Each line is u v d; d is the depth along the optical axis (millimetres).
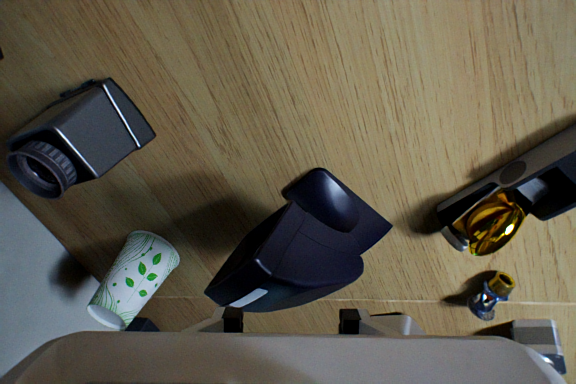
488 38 273
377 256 446
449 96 307
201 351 156
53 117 339
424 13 274
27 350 583
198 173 440
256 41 321
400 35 288
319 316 560
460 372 146
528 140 312
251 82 347
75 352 154
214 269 556
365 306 514
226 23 318
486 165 336
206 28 326
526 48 271
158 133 417
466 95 302
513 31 266
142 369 144
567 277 390
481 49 279
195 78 360
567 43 262
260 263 271
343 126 350
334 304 530
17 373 132
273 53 324
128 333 170
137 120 398
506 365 150
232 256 348
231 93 360
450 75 296
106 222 555
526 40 268
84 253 631
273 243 285
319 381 139
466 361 153
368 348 161
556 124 298
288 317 585
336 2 285
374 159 363
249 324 632
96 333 169
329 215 386
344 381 139
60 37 372
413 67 300
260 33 316
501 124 309
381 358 154
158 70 366
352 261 331
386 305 500
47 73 406
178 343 162
